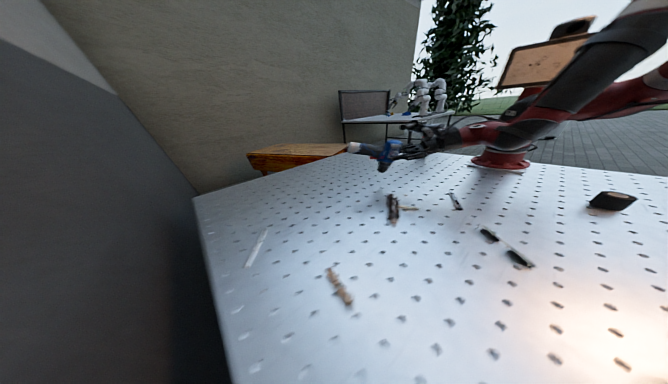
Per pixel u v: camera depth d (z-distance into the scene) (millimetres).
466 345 233
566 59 532
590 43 313
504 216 468
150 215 623
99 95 1009
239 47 1958
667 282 282
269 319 284
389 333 252
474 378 205
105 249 350
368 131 4069
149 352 296
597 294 275
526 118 387
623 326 236
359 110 3166
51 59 714
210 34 1770
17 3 769
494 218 463
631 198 428
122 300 312
